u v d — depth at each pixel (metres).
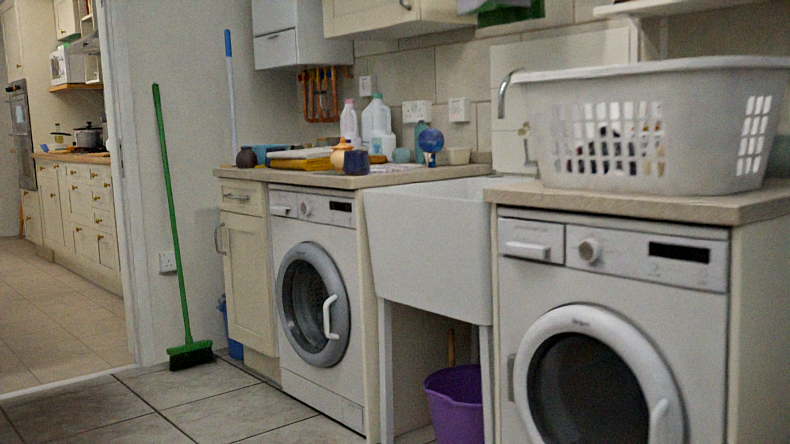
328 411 2.672
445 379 2.411
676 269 1.460
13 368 3.398
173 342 3.426
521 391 1.784
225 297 3.453
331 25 2.862
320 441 2.505
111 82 3.198
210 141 3.450
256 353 3.181
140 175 3.263
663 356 1.521
